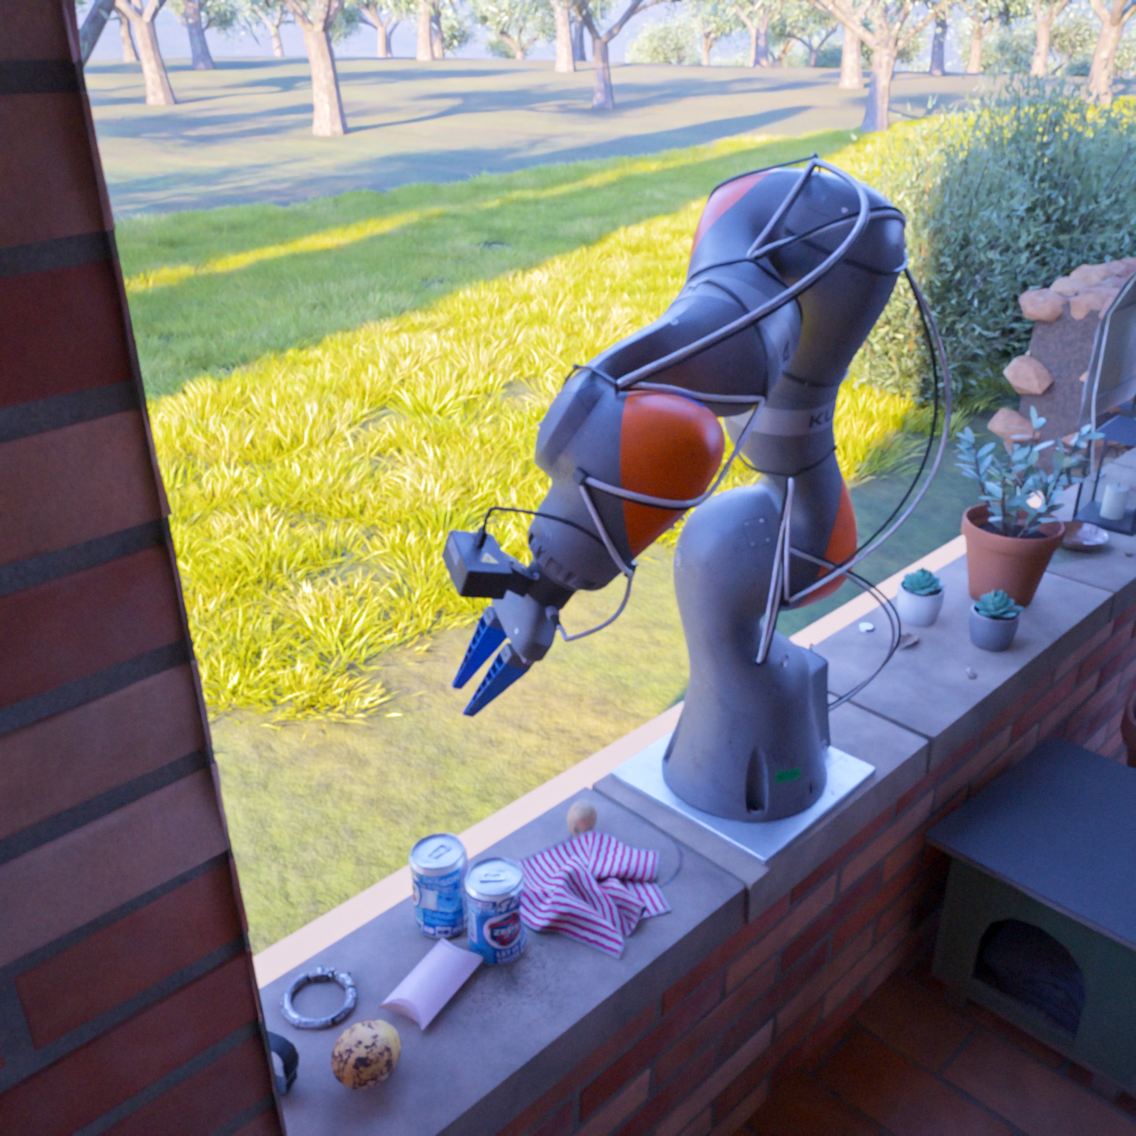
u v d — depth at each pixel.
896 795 1.683
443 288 6.768
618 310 6.241
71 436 0.484
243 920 0.645
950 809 1.936
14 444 0.469
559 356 5.433
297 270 7.358
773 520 1.387
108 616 0.522
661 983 1.347
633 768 1.632
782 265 1.188
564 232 8.644
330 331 5.848
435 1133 1.114
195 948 0.626
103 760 0.545
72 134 0.446
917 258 4.339
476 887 1.271
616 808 1.568
